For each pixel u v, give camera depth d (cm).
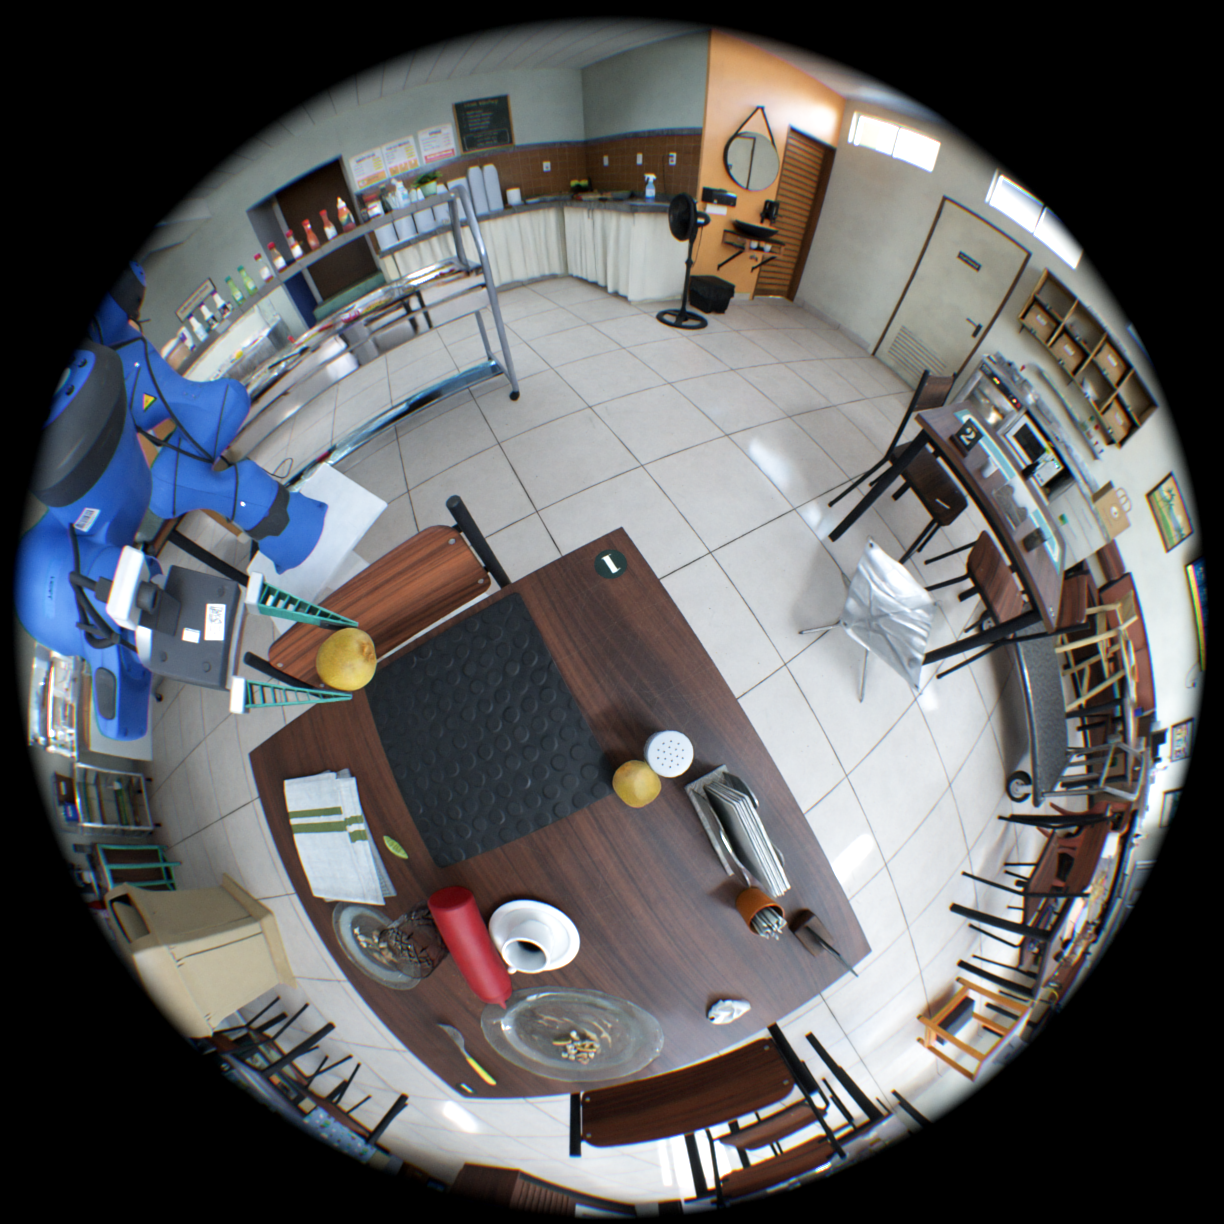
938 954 57.6
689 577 126.6
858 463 149.6
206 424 19.9
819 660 115.2
